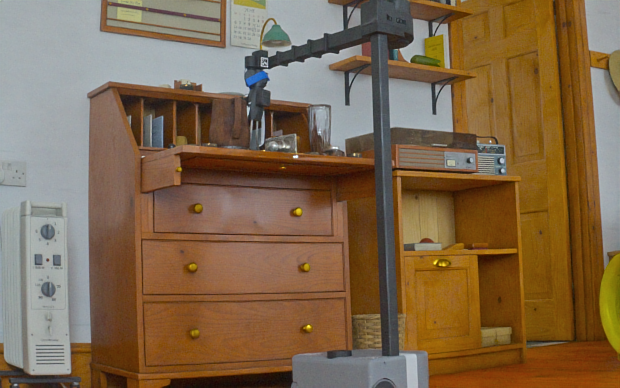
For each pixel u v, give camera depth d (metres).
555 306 4.799
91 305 2.979
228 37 3.606
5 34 3.009
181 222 2.820
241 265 2.926
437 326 3.461
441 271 3.534
